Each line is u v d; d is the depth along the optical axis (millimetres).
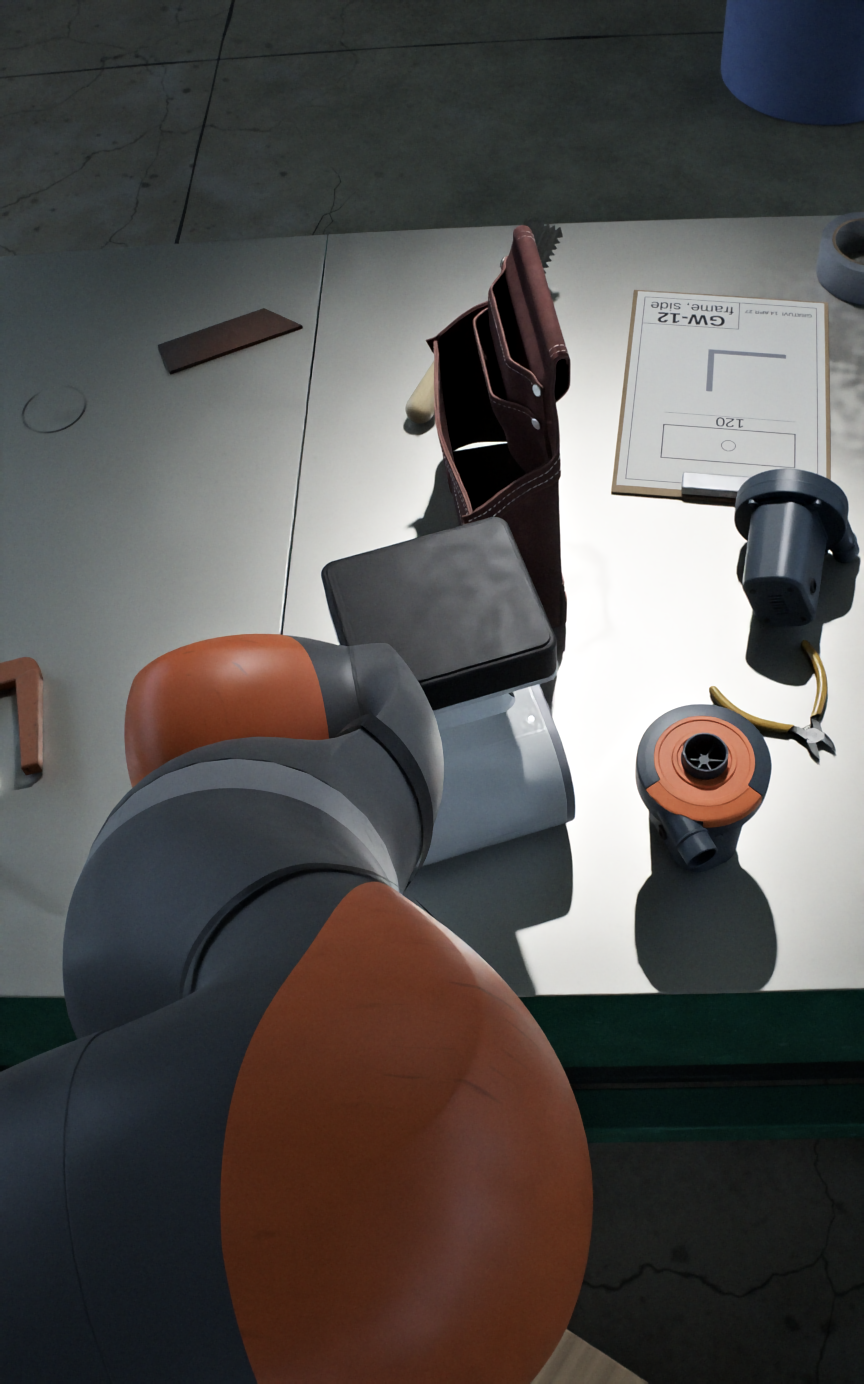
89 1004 468
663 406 1371
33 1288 286
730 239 1519
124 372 1462
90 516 1347
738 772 1003
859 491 1297
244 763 529
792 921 1058
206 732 644
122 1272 285
